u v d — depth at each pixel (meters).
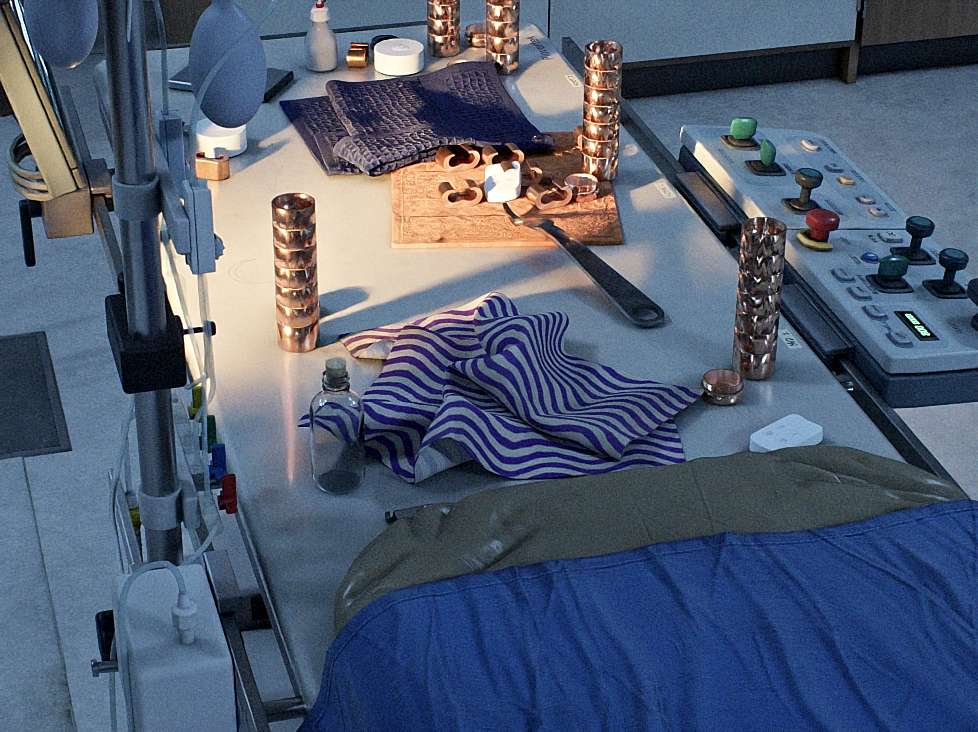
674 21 4.210
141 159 1.359
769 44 4.292
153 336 1.421
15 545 2.967
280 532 1.573
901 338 1.804
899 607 1.361
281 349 1.805
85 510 3.044
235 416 1.712
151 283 1.402
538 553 1.419
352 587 1.411
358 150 2.096
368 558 1.428
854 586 1.379
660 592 1.372
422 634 1.326
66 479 3.112
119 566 1.496
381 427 1.654
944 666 1.308
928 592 1.375
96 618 1.531
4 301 3.575
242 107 1.362
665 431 1.695
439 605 1.354
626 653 1.315
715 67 4.352
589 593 1.366
